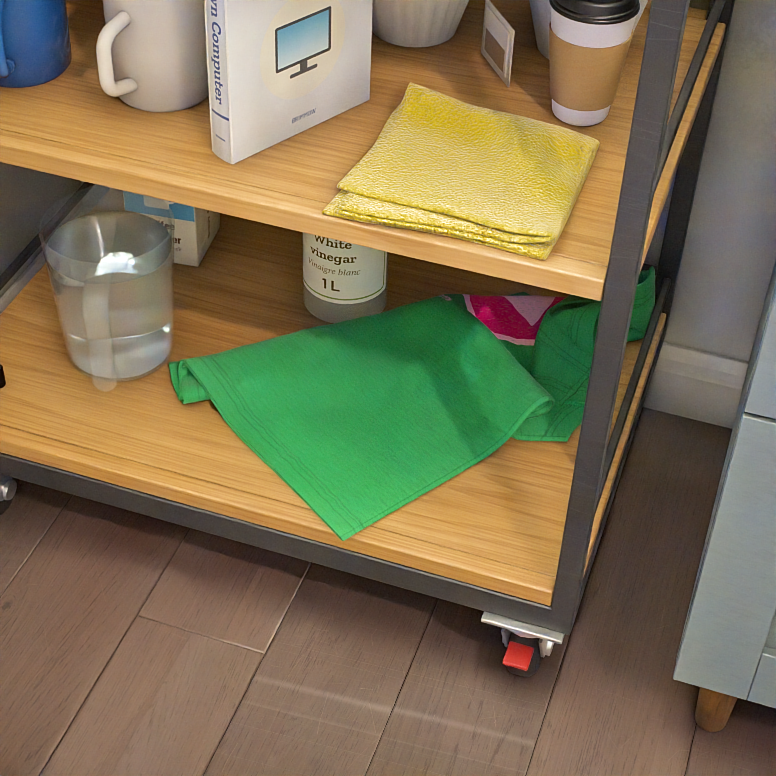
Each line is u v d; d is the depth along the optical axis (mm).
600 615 1381
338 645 1344
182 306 1463
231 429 1334
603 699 1310
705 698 1263
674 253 1435
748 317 1497
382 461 1304
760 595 1097
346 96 1130
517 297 1460
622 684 1323
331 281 1411
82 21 1230
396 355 1395
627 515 1479
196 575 1400
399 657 1336
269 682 1310
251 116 1066
